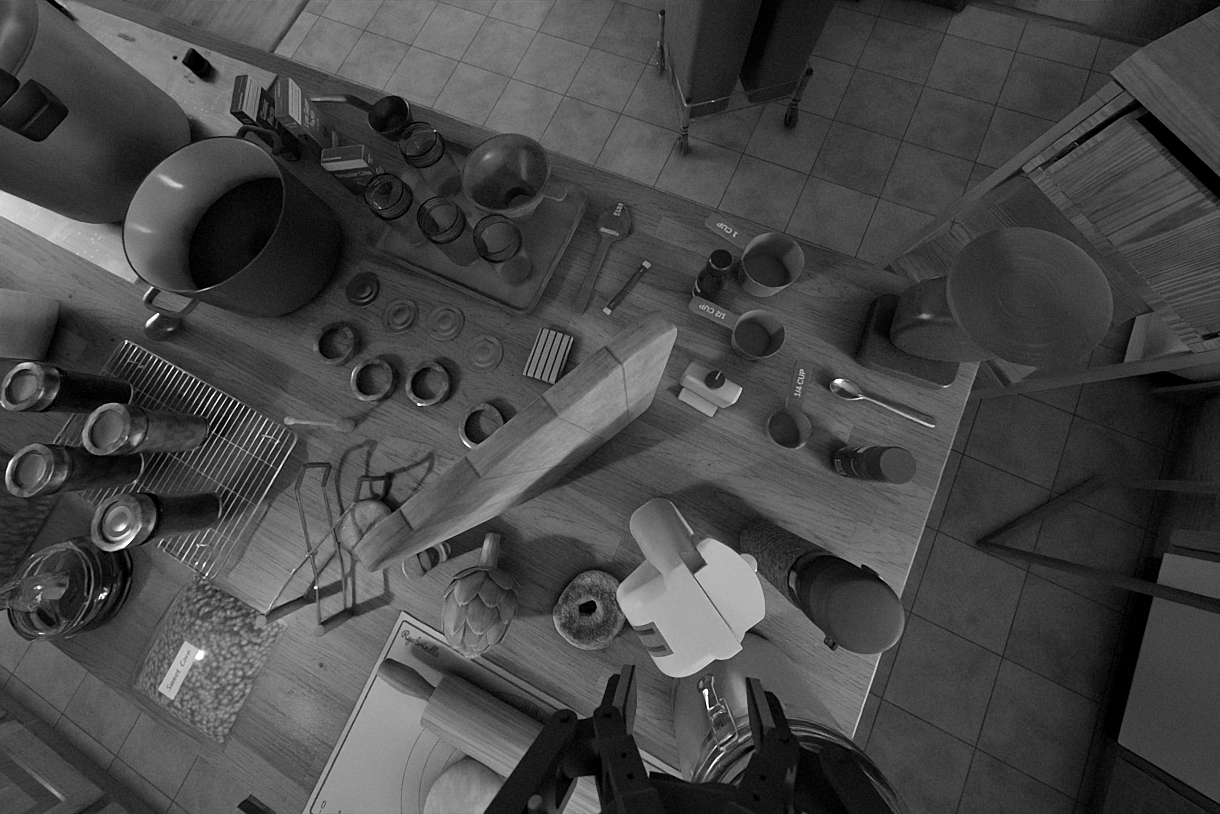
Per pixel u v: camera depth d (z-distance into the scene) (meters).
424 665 0.522
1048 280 0.381
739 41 1.276
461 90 1.832
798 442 0.518
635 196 0.628
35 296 0.637
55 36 0.538
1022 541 1.286
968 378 0.532
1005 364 0.946
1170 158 0.549
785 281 0.570
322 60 1.941
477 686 0.511
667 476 0.542
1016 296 0.381
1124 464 1.302
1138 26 1.595
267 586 0.562
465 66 1.856
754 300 0.579
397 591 0.545
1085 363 1.372
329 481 0.583
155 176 0.569
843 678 0.479
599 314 0.596
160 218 0.590
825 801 0.134
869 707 1.237
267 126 0.638
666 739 0.484
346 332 0.611
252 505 0.587
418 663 0.523
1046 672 1.214
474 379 0.594
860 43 1.693
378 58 1.912
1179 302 0.605
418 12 1.945
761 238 0.551
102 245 0.698
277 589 0.560
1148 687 1.060
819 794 0.135
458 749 0.500
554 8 1.875
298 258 0.572
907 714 1.225
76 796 1.246
